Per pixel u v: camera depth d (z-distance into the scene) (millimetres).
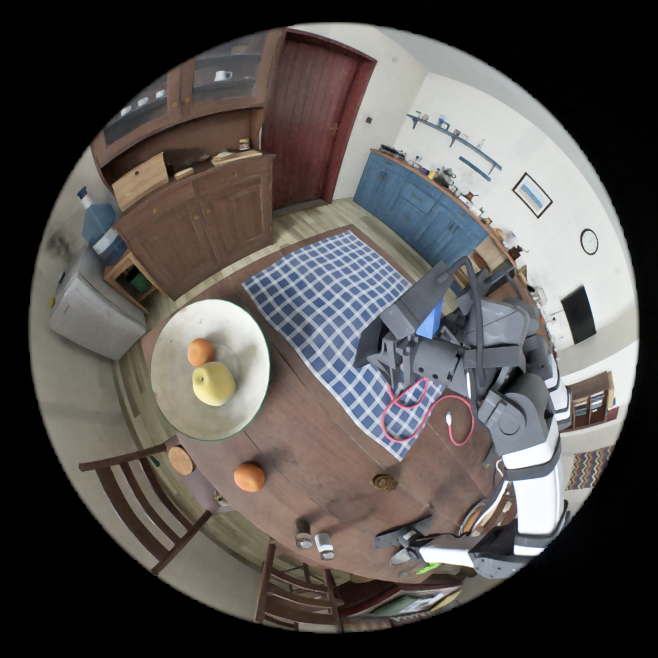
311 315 420
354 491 276
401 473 310
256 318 386
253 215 1025
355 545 196
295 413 327
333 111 769
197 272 1034
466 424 394
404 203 1600
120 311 539
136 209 322
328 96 571
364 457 316
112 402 450
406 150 1338
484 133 478
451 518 242
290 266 463
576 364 542
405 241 1940
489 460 341
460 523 226
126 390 630
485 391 128
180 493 487
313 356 382
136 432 543
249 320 323
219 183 628
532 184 470
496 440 94
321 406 345
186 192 516
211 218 791
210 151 546
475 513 221
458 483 306
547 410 66
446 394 420
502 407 90
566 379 653
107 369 526
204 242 893
